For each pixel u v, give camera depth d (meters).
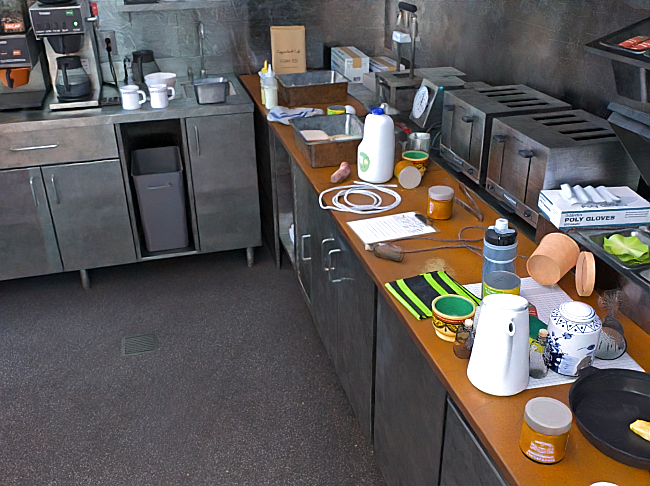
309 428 2.345
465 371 1.243
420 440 1.509
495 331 1.129
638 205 1.601
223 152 3.050
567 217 1.587
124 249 3.136
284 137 2.572
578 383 1.155
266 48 3.586
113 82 3.392
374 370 1.851
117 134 2.904
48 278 3.353
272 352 2.757
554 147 1.653
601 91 1.981
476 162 2.040
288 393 2.519
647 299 1.335
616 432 1.088
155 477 2.150
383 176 2.095
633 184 1.769
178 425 2.369
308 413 2.416
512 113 1.965
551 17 2.176
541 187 1.704
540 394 1.181
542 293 1.492
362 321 1.866
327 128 2.500
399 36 2.776
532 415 1.014
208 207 3.154
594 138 1.748
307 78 3.179
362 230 1.793
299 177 2.540
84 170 2.917
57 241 3.146
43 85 3.130
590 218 1.594
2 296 3.199
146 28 3.379
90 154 2.892
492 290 1.327
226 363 2.693
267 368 2.660
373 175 2.089
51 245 3.031
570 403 1.101
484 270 1.424
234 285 3.262
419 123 2.664
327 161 2.248
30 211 2.934
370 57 3.582
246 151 3.078
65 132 2.822
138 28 3.368
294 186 2.636
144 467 2.190
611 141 1.691
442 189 1.852
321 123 2.487
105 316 3.025
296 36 3.138
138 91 2.886
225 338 2.853
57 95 3.036
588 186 1.679
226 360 2.712
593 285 1.424
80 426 2.372
